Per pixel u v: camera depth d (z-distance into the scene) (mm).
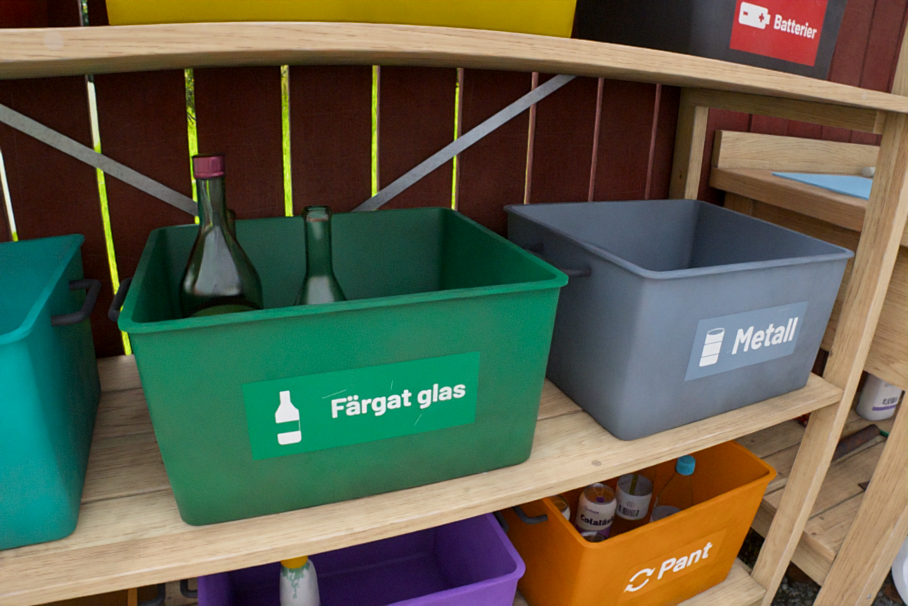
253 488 488
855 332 730
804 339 705
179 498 468
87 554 440
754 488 826
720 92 873
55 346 472
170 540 467
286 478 496
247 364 440
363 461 519
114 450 577
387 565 963
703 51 523
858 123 664
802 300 669
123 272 746
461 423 541
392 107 809
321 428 488
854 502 1040
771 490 1088
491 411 549
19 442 402
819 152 1155
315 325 449
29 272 608
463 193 900
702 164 1064
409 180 855
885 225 670
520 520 874
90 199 695
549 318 530
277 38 334
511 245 614
